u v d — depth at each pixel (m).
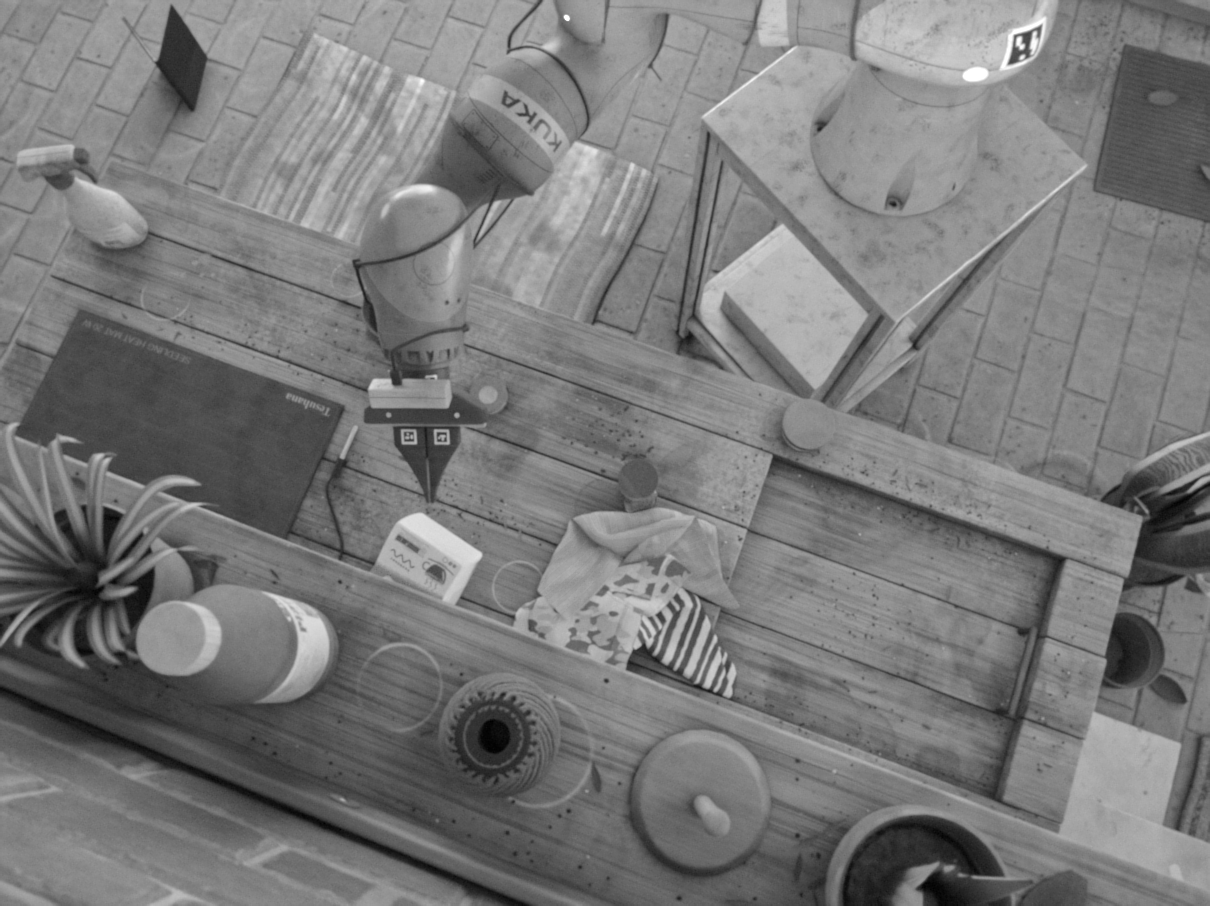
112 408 1.418
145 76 2.552
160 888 0.431
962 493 1.370
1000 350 2.337
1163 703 2.145
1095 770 1.878
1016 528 1.357
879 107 1.300
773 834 0.672
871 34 1.110
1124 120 2.464
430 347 1.176
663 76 2.523
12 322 2.401
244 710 0.697
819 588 1.373
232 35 2.576
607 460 1.390
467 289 1.194
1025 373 2.323
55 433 1.411
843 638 1.357
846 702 1.337
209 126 2.515
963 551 1.381
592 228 2.420
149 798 0.556
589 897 0.653
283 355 1.436
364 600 0.714
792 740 0.686
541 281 2.392
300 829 0.614
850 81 1.364
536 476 1.387
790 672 1.348
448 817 0.678
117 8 2.601
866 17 1.098
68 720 0.670
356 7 2.587
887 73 1.271
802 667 1.349
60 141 2.513
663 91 2.513
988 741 1.322
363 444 1.402
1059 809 1.272
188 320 1.451
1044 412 2.300
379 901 0.531
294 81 2.530
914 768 1.316
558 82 1.165
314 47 2.552
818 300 2.108
